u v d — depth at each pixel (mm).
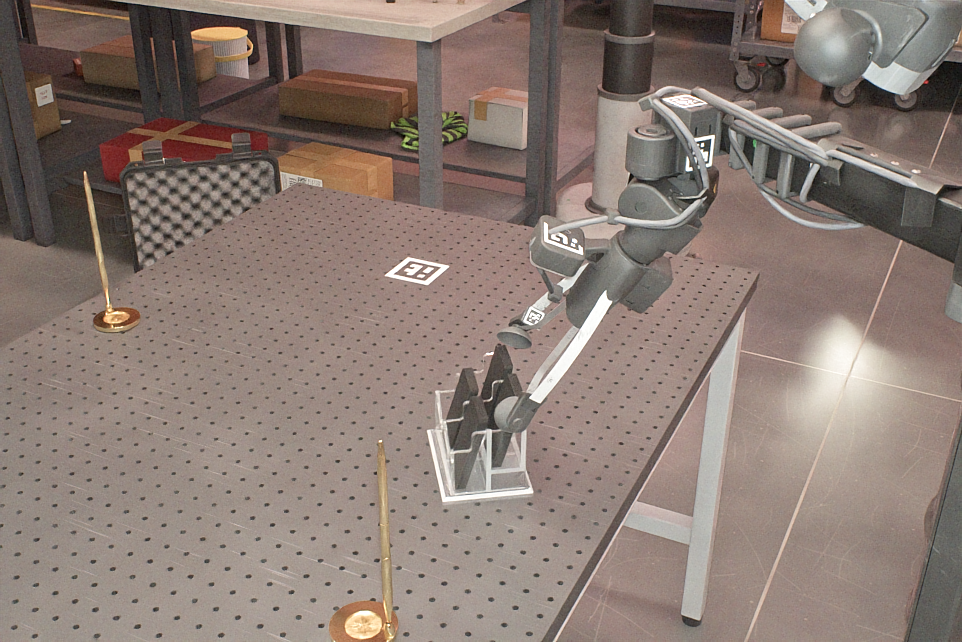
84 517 1130
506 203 3263
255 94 4262
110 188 3370
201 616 1003
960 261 727
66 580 1045
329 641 976
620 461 1224
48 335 1476
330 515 1135
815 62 665
